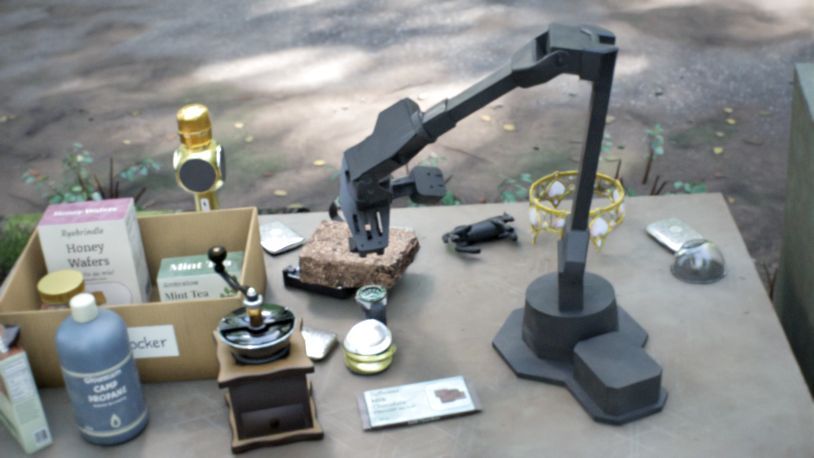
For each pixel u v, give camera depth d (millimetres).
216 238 1748
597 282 1543
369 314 1648
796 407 1380
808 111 1741
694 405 1409
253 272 1635
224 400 1505
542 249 1804
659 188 3952
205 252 1759
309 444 1409
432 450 1380
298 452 1396
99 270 1665
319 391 1509
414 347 1586
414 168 1542
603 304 1492
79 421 1422
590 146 1400
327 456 1385
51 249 1647
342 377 1535
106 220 1628
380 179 1475
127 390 1407
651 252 1766
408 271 1776
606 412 1395
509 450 1367
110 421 1406
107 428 1410
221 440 1427
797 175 1828
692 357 1504
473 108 1394
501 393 1473
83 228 1632
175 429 1454
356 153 1455
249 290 1363
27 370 1381
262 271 1735
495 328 1612
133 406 1422
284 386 1377
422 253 1824
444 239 1813
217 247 1440
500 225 1815
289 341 1385
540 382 1487
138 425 1437
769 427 1351
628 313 1616
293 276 1736
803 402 1387
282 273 1754
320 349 1571
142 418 1444
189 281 1658
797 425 1347
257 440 1400
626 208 1905
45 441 1430
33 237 1699
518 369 1502
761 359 1482
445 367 1537
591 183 1424
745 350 1505
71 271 1590
